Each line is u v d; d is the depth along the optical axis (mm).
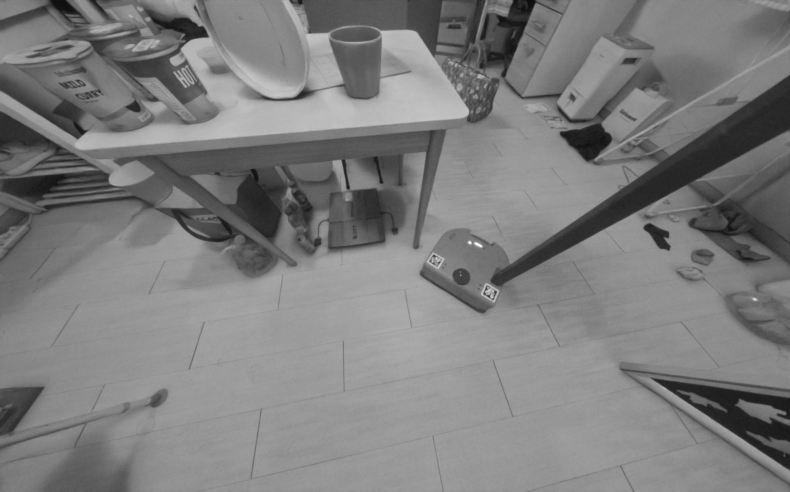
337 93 444
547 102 1874
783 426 522
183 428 676
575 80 1598
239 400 716
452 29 3027
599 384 750
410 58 554
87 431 670
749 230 1118
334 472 626
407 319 864
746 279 973
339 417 694
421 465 636
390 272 976
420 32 1037
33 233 1074
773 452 598
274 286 934
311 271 975
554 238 479
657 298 921
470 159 1430
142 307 880
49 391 724
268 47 424
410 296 915
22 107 750
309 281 948
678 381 624
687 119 1283
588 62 1490
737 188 1100
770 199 1050
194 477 618
